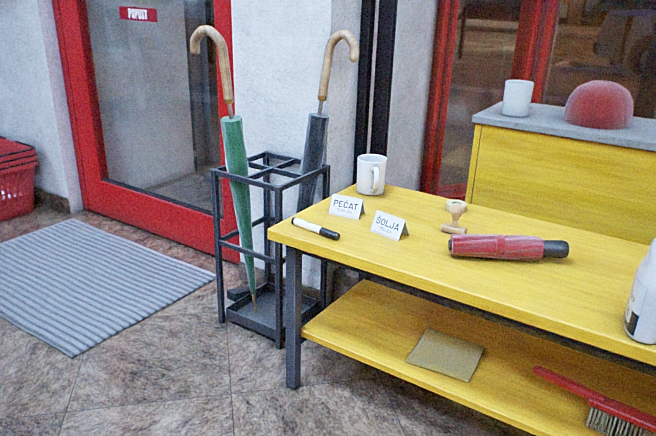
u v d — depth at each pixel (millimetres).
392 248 1220
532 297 1046
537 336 1524
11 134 2581
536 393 1235
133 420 1358
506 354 1363
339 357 1608
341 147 1690
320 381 1510
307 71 1577
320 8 1492
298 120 1648
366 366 1574
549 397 1225
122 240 2253
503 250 1154
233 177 1521
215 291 1924
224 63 1405
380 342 1393
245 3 1622
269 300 1852
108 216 2489
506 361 1337
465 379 1267
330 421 1374
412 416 1398
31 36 2254
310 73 1574
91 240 2246
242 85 1724
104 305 1815
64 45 2255
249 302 1833
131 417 1367
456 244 1163
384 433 1343
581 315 993
